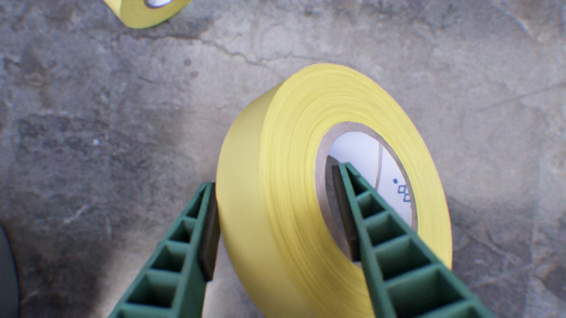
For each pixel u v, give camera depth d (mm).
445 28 325
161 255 97
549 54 317
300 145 116
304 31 338
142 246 364
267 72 343
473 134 326
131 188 362
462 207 330
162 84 354
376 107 146
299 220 108
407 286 78
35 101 369
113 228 366
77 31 361
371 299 87
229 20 345
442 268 78
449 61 326
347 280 112
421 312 82
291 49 340
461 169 329
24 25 367
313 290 104
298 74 125
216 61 348
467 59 324
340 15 334
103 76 360
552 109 318
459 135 328
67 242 372
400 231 92
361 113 139
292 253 103
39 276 377
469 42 323
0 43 370
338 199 112
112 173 364
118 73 358
